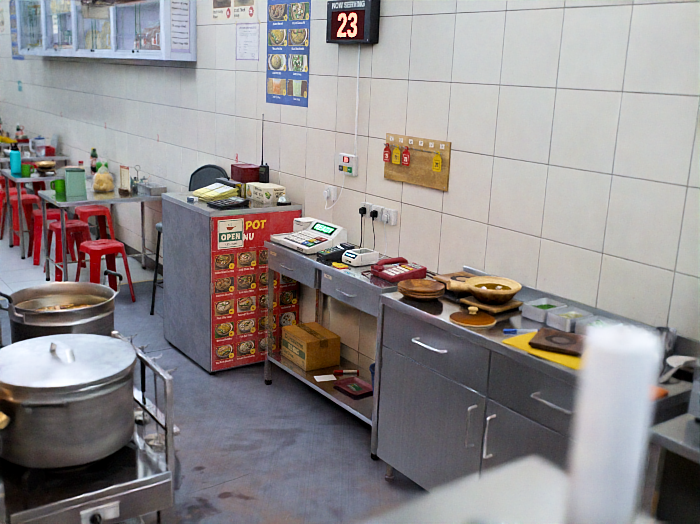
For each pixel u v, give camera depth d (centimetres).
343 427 401.5
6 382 232.4
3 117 1105.5
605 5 283.5
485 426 282.0
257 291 463.3
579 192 301.7
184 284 474.3
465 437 291.5
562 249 311.5
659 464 218.4
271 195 469.4
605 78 286.6
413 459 326.1
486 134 338.8
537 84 312.9
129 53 609.4
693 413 223.8
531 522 84.8
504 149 331.2
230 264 448.5
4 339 505.9
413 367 319.4
